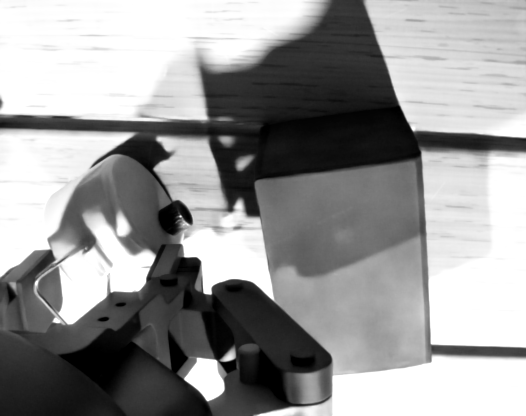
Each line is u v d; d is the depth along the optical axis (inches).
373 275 8.54
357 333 8.90
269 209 8.29
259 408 5.37
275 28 9.35
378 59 9.43
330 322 8.86
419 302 8.66
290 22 9.30
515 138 10.65
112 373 5.52
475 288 10.85
